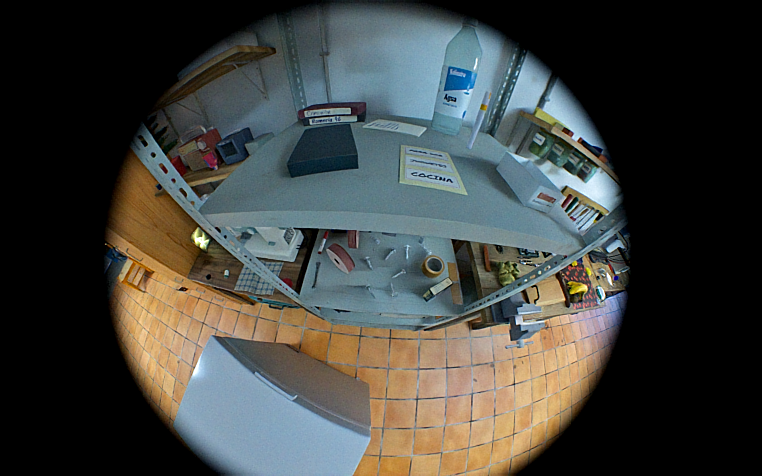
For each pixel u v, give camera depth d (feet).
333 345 4.040
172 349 3.319
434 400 3.186
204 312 4.262
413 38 0.741
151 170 0.313
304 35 0.721
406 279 2.270
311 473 0.842
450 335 4.109
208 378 1.281
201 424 0.915
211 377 1.297
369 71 1.086
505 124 1.256
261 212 0.584
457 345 3.939
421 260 2.433
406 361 3.800
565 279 1.876
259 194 0.643
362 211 0.559
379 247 2.560
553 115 0.886
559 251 0.567
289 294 1.721
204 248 2.628
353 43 0.831
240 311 4.415
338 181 0.664
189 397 1.070
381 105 1.412
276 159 0.843
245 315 4.355
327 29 0.693
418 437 2.662
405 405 3.172
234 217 0.615
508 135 1.356
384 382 3.523
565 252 0.562
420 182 0.658
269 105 1.358
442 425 2.784
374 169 0.719
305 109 1.131
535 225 0.553
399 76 1.104
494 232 0.552
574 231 0.554
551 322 3.904
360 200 0.591
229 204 0.622
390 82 1.173
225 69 0.741
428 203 0.587
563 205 1.754
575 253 0.548
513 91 0.900
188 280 2.568
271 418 1.162
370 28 0.694
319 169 0.689
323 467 0.899
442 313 1.997
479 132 1.360
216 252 2.695
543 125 0.826
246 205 0.606
